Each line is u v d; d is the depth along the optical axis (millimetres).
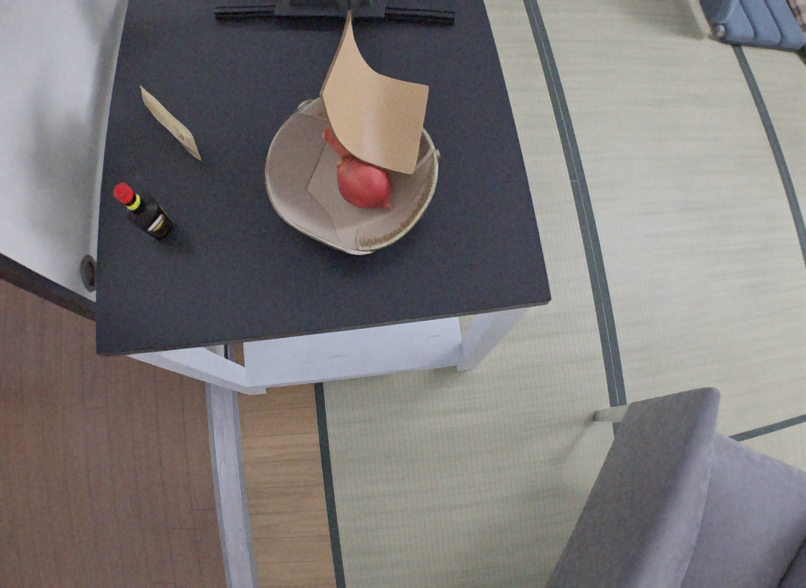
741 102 1923
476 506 1568
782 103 1932
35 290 748
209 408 1633
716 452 1154
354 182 758
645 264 1751
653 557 859
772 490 1115
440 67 891
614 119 1884
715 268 1750
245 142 856
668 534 871
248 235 818
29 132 697
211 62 897
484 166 846
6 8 600
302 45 903
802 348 1679
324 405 1639
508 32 1972
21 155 677
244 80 886
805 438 1599
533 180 1819
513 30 1975
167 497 1560
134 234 818
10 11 612
